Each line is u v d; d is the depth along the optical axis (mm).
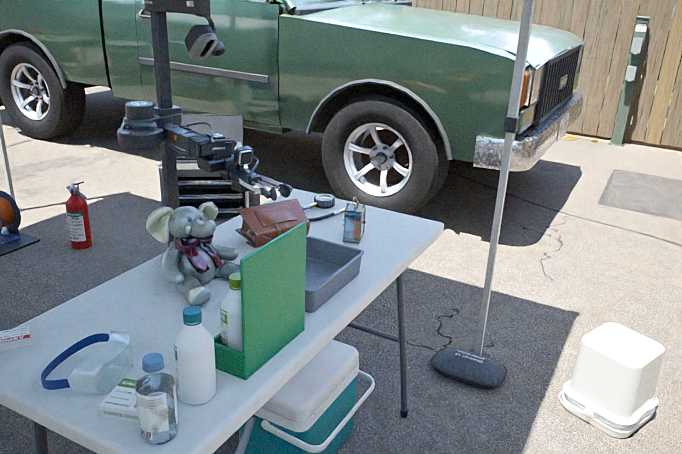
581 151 5804
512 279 3335
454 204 4345
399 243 1897
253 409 1208
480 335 2593
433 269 3399
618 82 6015
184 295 1529
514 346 2743
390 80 3606
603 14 5882
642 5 5712
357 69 3679
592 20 5942
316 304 1496
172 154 2071
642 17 5623
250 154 1844
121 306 1484
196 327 1133
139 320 1432
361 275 1692
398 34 3502
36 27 4815
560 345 2768
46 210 3891
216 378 1250
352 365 2033
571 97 4555
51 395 1179
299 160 5114
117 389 1166
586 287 3292
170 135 1914
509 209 4307
